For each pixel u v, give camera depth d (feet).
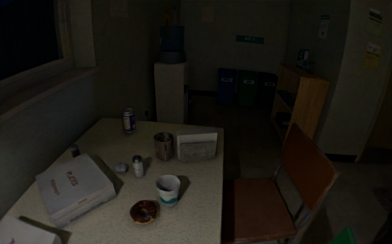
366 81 4.877
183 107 6.887
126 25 4.398
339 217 4.222
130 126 3.203
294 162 2.850
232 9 9.528
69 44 3.204
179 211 1.937
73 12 2.978
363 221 3.933
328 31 5.436
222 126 8.724
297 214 4.501
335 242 1.336
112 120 3.703
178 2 9.259
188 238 1.657
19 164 1.903
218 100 10.944
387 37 4.004
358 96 5.171
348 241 1.176
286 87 8.189
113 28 3.841
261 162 6.497
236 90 11.766
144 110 6.399
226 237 2.502
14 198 1.778
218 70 10.606
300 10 7.685
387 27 3.851
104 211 1.858
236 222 2.727
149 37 6.077
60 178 1.912
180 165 2.602
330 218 4.245
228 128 8.576
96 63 3.471
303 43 7.665
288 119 7.894
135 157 2.267
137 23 4.997
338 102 5.417
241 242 2.466
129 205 1.965
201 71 11.516
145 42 5.808
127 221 1.781
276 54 10.333
